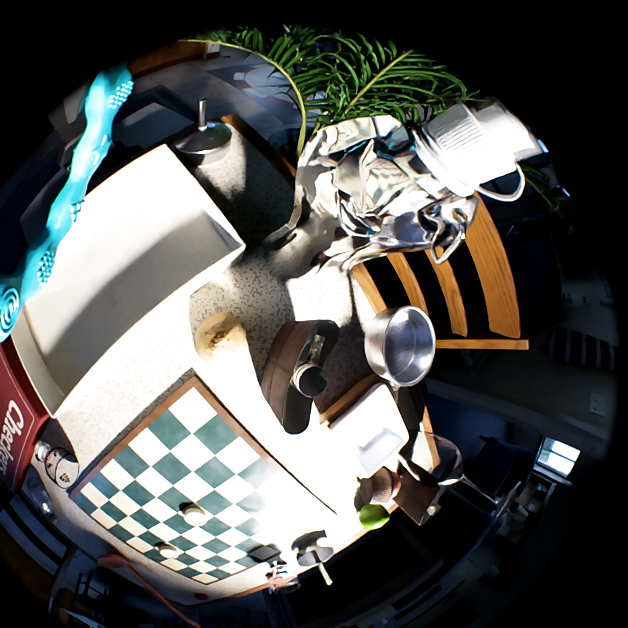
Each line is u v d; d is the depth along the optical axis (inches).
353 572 43.34
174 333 9.05
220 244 8.76
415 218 3.19
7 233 16.55
